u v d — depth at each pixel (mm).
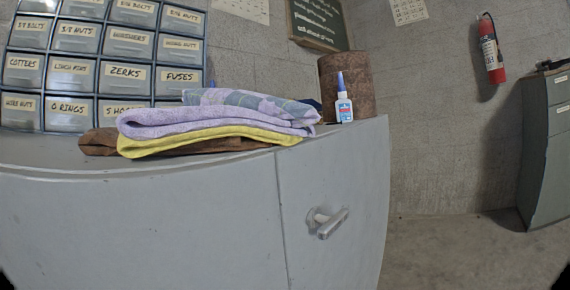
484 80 816
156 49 342
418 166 1098
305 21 1023
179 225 101
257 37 762
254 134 177
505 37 685
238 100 234
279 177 179
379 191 390
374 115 449
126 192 83
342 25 1398
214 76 598
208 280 96
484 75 816
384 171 430
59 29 185
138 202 86
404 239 791
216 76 603
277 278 143
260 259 137
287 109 214
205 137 151
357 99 441
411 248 682
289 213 177
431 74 1105
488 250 317
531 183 318
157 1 353
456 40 971
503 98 698
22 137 84
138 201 86
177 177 111
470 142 848
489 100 779
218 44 626
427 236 724
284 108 215
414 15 1194
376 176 380
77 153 106
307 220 189
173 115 138
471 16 875
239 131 168
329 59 482
